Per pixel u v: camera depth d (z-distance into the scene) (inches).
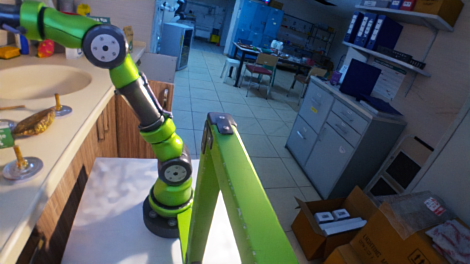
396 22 65.55
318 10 266.89
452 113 52.91
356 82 71.63
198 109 113.47
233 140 9.04
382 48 67.52
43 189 14.41
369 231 37.81
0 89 27.73
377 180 71.61
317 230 47.08
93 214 21.24
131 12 58.44
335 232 49.08
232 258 22.18
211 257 21.60
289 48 260.45
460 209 37.15
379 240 35.45
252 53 154.42
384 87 75.57
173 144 18.76
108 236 19.80
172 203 21.02
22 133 16.90
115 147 48.87
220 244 23.33
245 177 7.21
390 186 66.71
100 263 17.27
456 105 51.97
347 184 72.65
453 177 39.30
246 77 196.50
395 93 71.08
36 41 42.51
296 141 94.43
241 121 114.94
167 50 154.39
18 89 31.12
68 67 36.19
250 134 105.30
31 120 18.49
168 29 147.27
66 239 22.56
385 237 34.43
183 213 21.70
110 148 44.16
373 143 64.95
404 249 30.90
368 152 66.60
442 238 27.34
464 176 37.30
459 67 51.33
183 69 168.78
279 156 95.28
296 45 275.72
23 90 31.98
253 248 4.97
